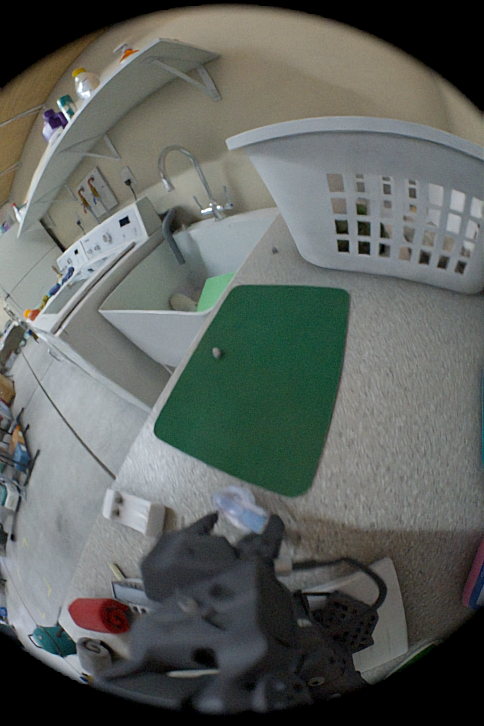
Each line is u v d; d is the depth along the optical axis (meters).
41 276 1.346
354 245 0.268
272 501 0.179
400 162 0.119
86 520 1.070
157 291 0.884
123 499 0.214
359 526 0.134
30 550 0.937
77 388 1.993
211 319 0.365
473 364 0.154
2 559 0.819
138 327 0.626
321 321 0.278
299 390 0.235
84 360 0.704
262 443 0.216
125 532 0.197
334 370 0.232
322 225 0.265
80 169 0.715
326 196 0.218
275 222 0.531
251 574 0.052
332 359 0.241
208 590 0.051
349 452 0.179
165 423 0.272
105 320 0.734
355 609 0.068
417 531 0.103
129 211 0.748
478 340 0.161
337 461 0.179
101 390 1.801
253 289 0.370
